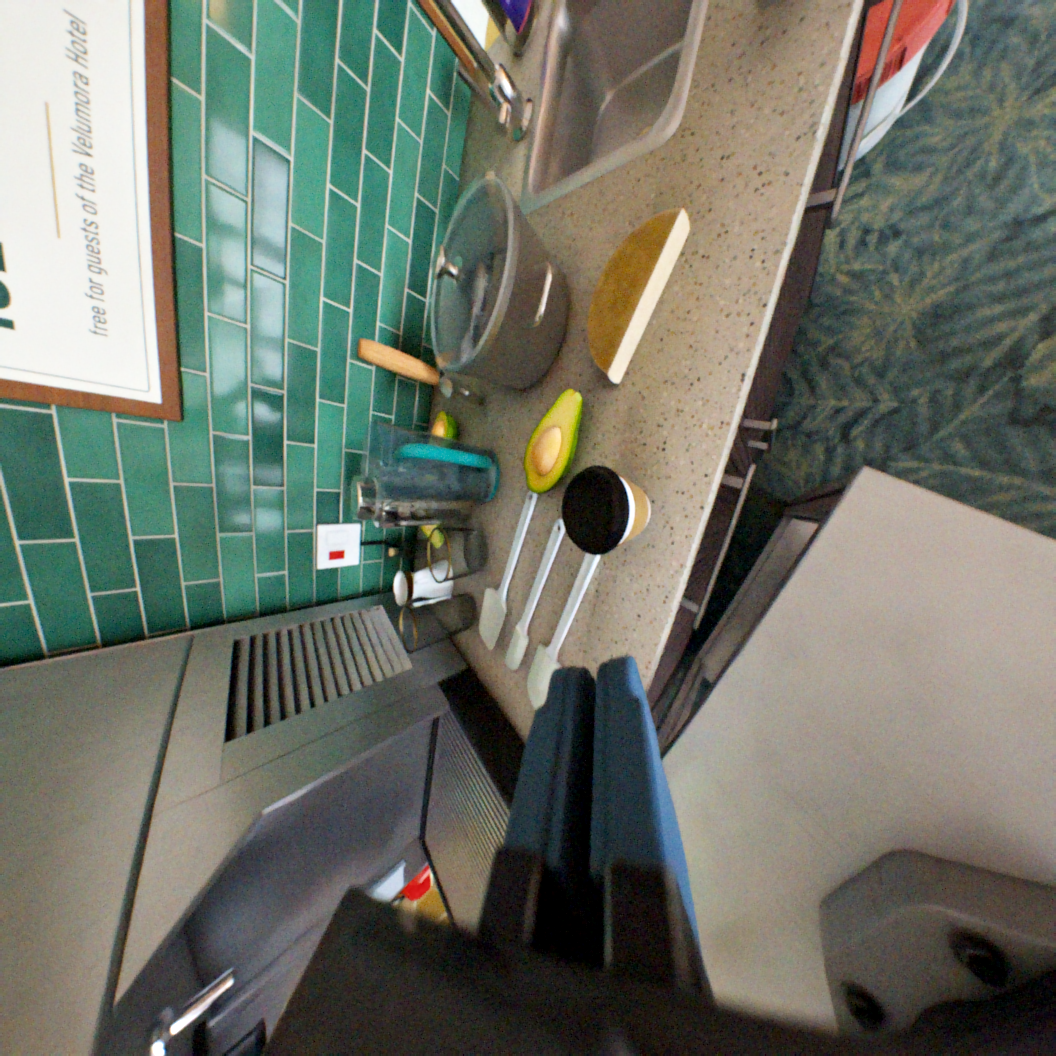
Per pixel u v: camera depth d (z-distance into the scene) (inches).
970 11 21.08
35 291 10.35
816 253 23.29
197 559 17.11
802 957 9.62
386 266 20.14
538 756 2.49
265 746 12.83
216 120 12.77
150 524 15.17
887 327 26.22
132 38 10.18
